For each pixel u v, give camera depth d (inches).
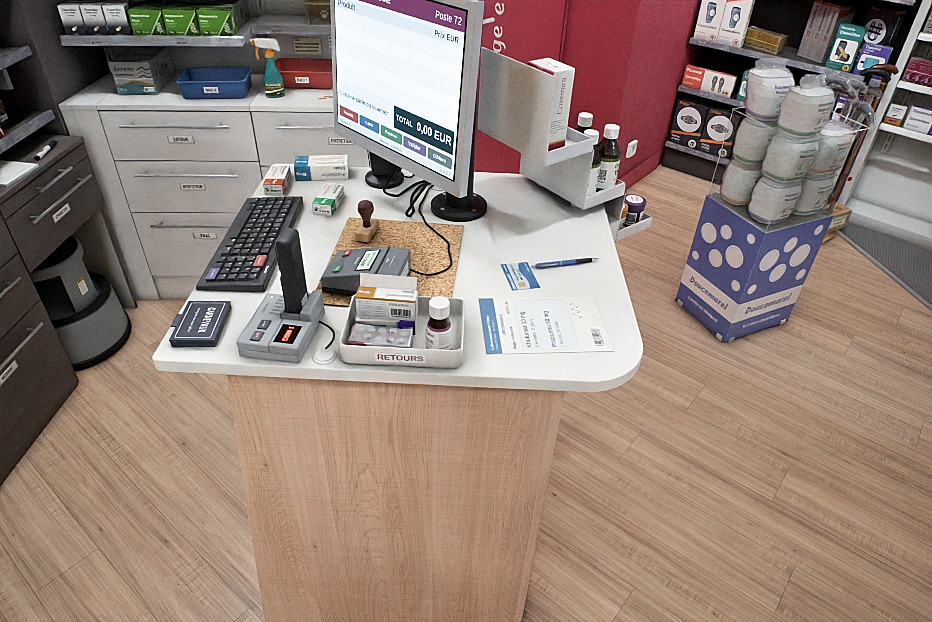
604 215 54.39
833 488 81.11
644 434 87.56
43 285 96.66
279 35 94.79
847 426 89.74
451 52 39.86
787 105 82.08
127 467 80.31
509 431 42.50
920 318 110.55
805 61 126.98
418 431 42.78
